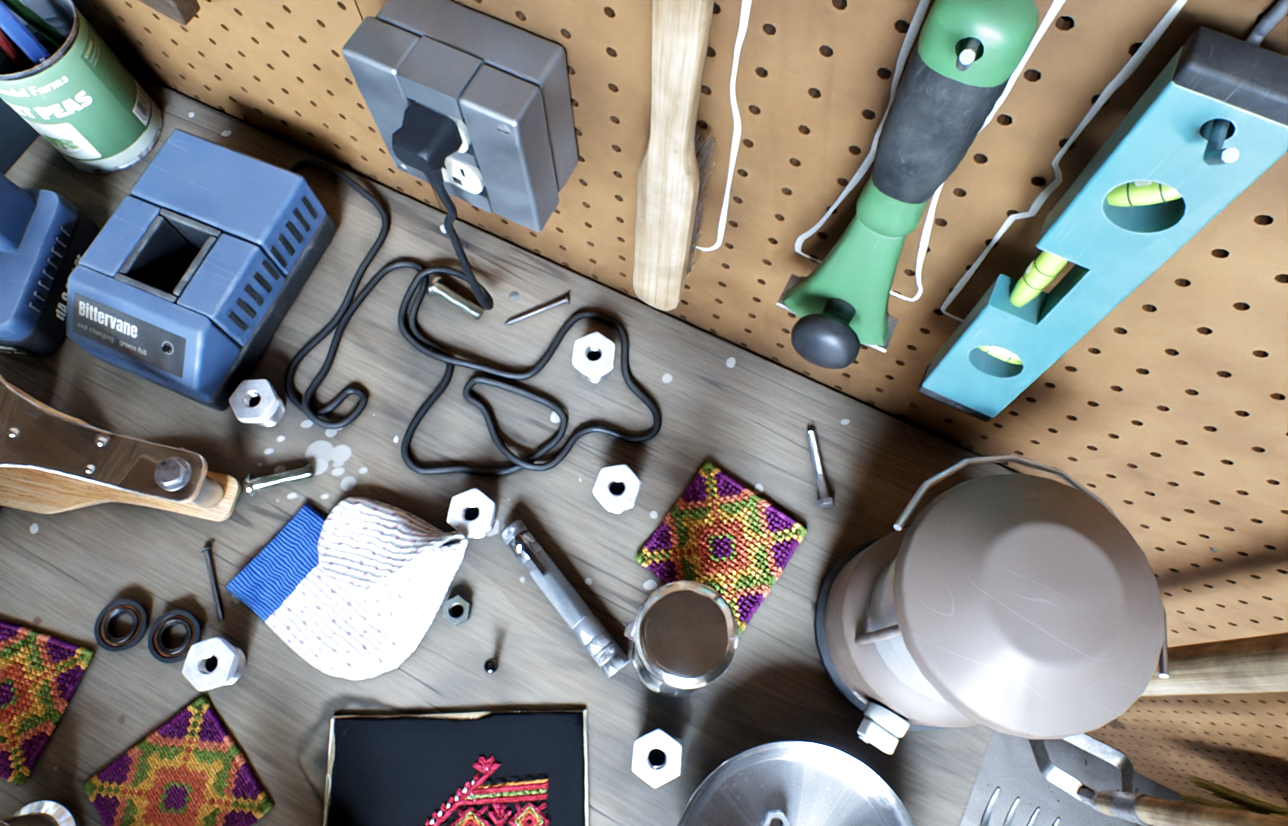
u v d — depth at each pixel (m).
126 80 0.659
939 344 0.504
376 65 0.417
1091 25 0.283
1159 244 0.297
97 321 0.575
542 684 0.557
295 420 0.620
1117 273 0.317
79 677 0.557
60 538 0.592
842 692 0.539
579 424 0.616
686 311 0.630
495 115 0.406
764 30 0.353
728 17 0.355
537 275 0.657
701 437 0.612
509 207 0.485
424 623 0.558
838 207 0.433
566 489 0.600
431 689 0.557
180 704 0.555
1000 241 0.398
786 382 0.625
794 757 0.528
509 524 0.575
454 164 0.468
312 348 0.636
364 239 0.669
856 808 0.520
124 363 0.590
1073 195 0.302
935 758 0.540
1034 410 0.519
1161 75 0.261
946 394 0.438
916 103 0.291
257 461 0.610
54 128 0.638
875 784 0.501
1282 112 0.239
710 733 0.546
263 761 0.543
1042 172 0.349
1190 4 0.261
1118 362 0.437
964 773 0.536
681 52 0.325
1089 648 0.352
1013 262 0.407
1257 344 0.378
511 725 0.544
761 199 0.459
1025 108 0.325
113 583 0.582
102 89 0.634
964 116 0.287
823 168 0.412
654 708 0.551
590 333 0.640
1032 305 0.366
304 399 0.614
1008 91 0.321
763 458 0.606
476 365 0.624
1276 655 0.492
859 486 0.599
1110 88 0.299
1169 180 0.274
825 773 0.526
